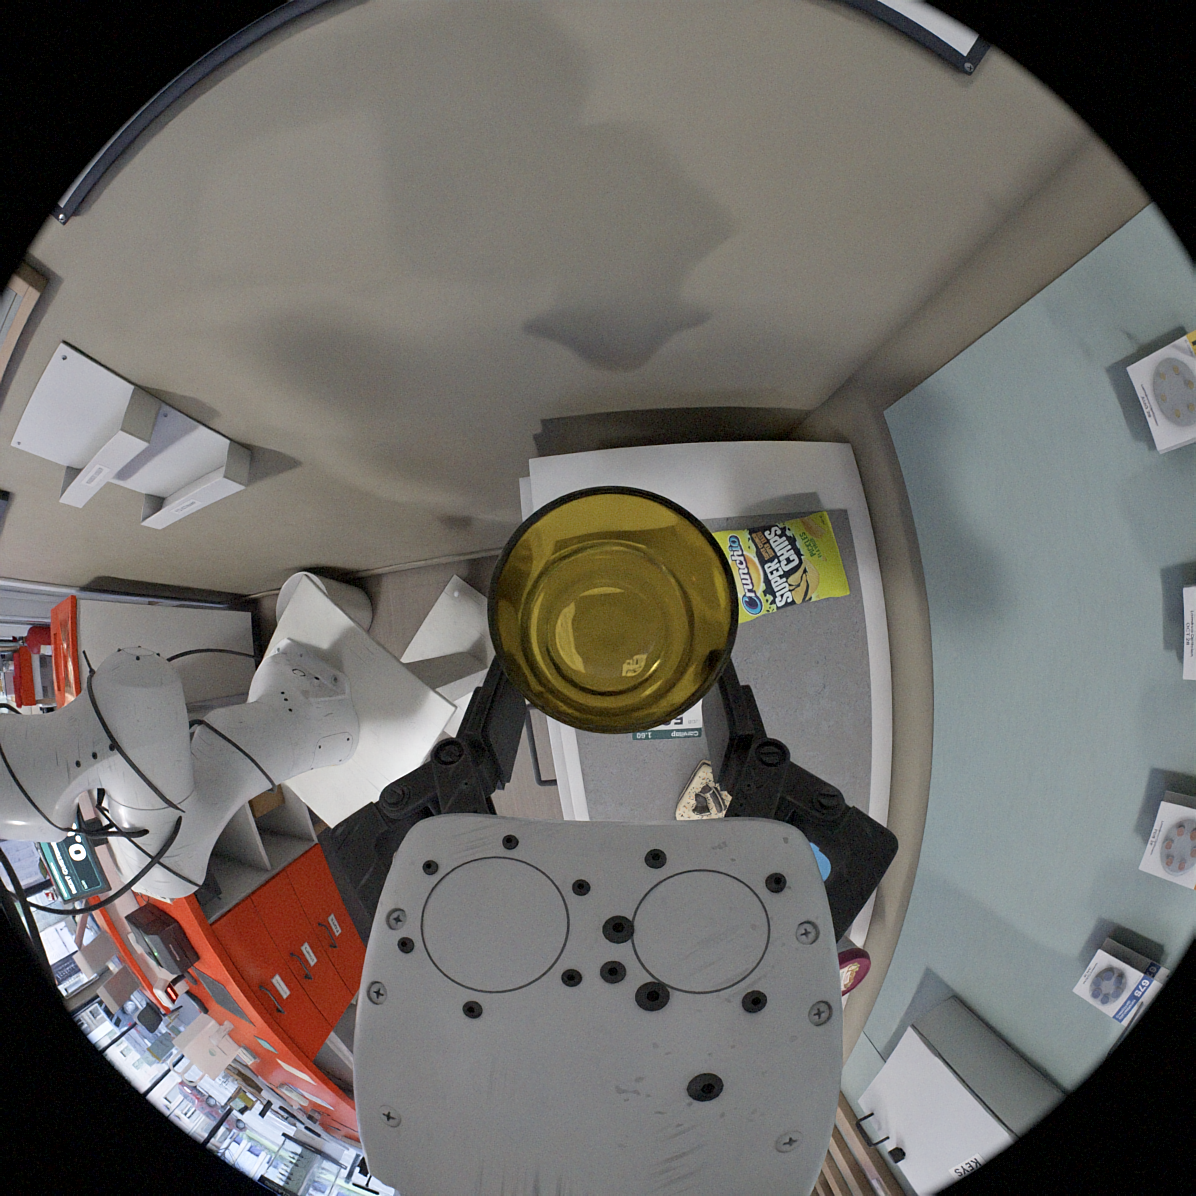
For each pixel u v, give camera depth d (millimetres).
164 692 178
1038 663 204
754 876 64
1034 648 209
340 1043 535
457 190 155
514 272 251
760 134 116
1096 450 115
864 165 118
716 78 75
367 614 1268
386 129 86
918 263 203
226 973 344
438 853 71
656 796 431
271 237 125
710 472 461
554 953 51
